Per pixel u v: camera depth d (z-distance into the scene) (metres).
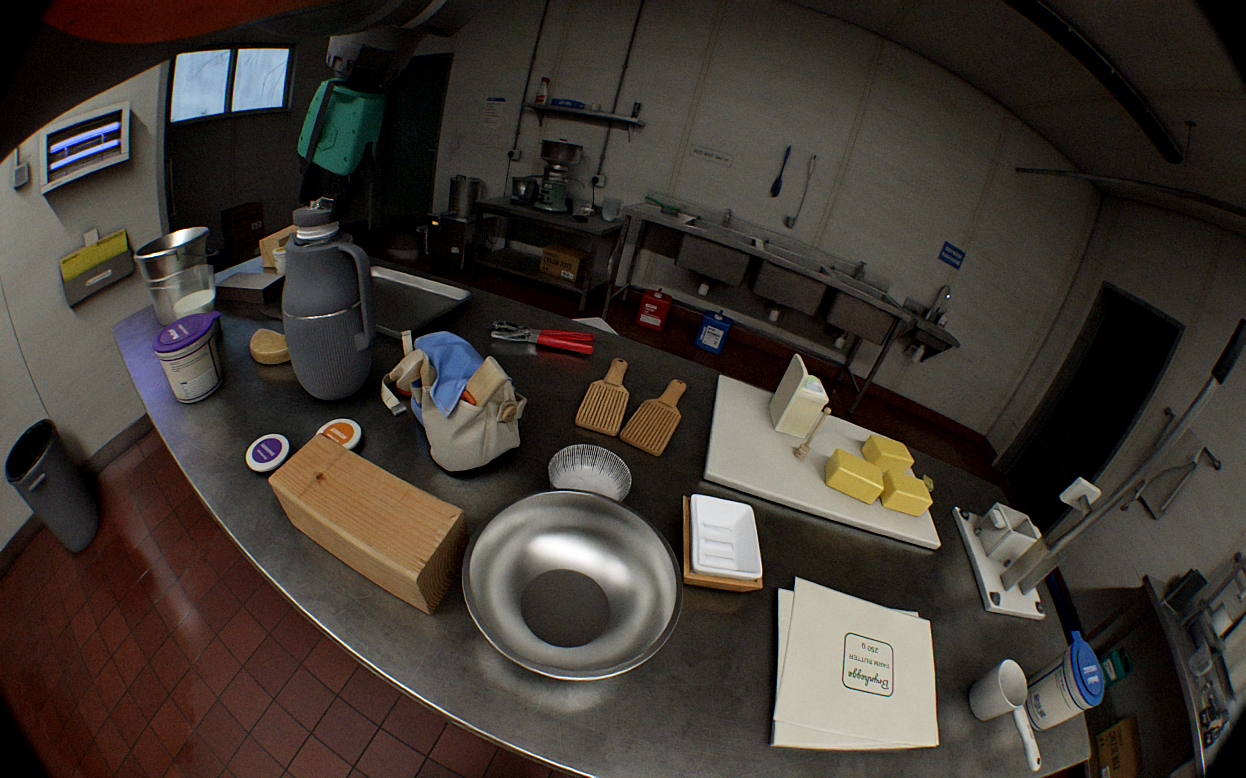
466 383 0.446
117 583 0.471
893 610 0.416
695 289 3.234
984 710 0.258
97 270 0.529
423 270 3.149
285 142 2.708
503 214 2.782
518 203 2.858
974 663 0.342
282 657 0.700
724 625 0.388
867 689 0.317
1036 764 0.140
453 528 0.331
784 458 0.641
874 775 0.229
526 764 0.720
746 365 2.979
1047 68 0.804
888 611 0.414
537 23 2.360
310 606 0.278
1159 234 0.815
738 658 0.355
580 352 0.798
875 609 0.416
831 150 2.341
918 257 2.483
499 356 0.731
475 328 0.798
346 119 0.294
